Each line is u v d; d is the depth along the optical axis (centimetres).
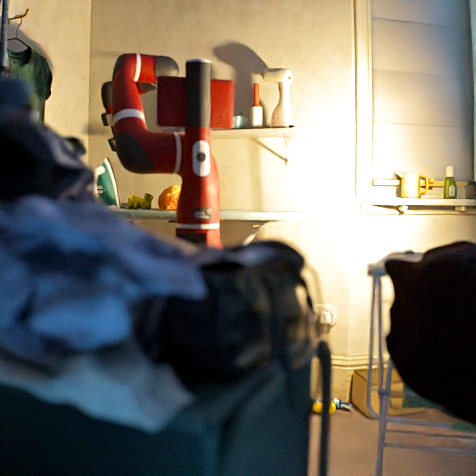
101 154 302.5
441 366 121.7
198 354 77.6
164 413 65.8
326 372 107.3
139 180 294.7
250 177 271.6
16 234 79.6
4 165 83.6
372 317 133.9
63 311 66.5
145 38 287.3
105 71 297.9
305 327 88.8
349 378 259.2
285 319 93.3
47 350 72.7
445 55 259.3
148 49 287.1
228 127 189.2
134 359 69.7
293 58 258.9
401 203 246.8
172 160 183.9
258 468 78.6
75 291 68.0
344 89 251.3
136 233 70.1
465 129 263.9
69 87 287.9
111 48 295.5
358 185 251.9
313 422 237.0
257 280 85.3
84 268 74.3
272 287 77.0
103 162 281.8
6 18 183.7
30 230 71.1
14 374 72.3
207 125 181.5
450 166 254.3
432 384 123.1
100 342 67.0
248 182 272.1
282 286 95.1
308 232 263.0
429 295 122.0
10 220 72.1
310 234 262.7
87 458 72.4
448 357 120.1
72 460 73.5
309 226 262.6
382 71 254.3
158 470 68.2
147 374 68.0
